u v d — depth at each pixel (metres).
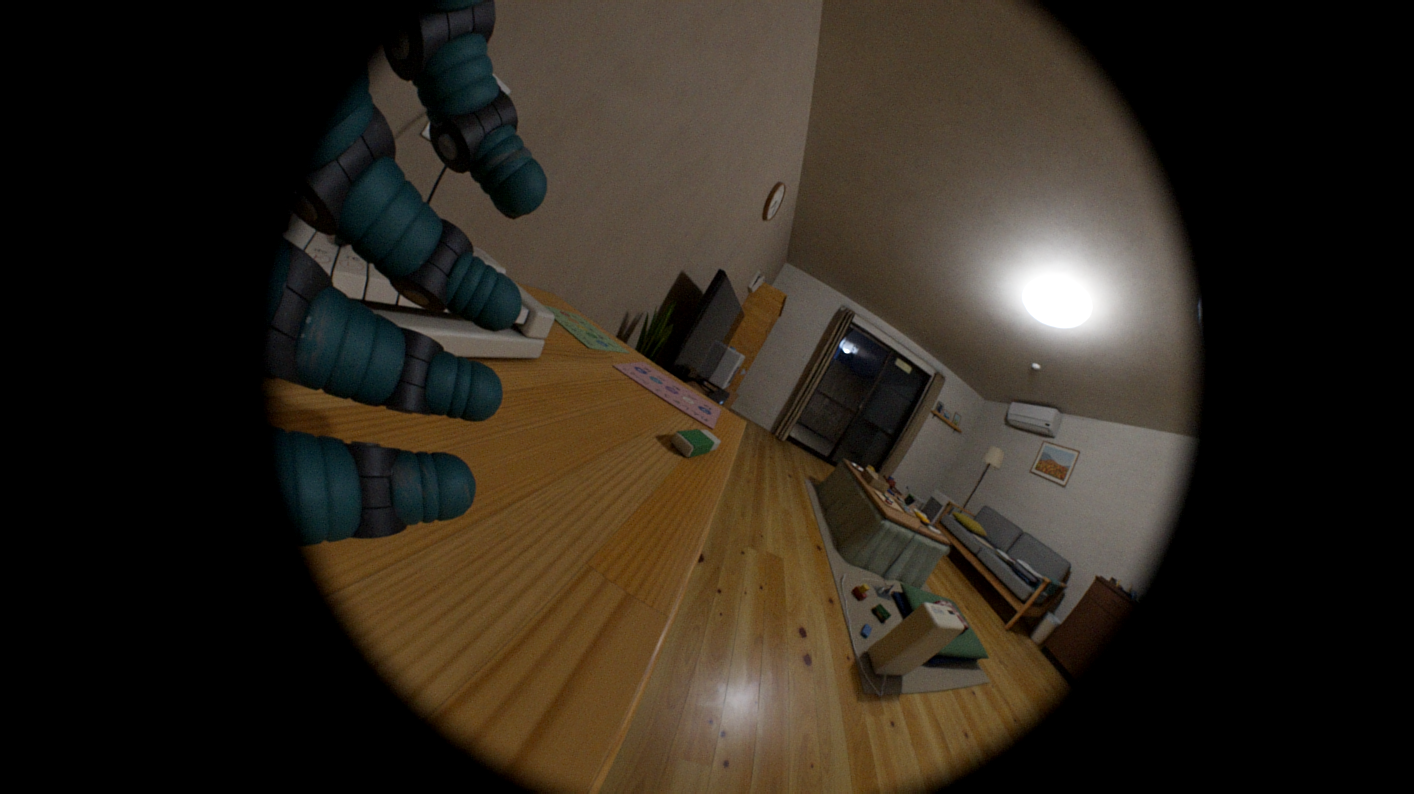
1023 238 0.783
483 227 0.246
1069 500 0.959
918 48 0.367
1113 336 0.494
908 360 3.340
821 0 0.342
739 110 0.598
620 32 0.182
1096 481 0.722
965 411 3.121
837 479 2.052
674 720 0.214
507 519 0.061
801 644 0.563
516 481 0.078
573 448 0.124
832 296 3.459
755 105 0.638
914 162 0.956
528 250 0.352
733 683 0.364
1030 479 1.607
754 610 0.678
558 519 0.078
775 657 0.488
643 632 0.053
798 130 1.080
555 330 0.278
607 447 0.146
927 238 1.435
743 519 1.262
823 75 0.744
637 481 0.133
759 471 2.027
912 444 3.262
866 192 1.435
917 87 0.544
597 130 0.314
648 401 0.259
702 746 0.159
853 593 0.926
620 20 0.161
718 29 0.292
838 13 0.381
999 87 0.284
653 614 0.062
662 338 0.869
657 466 0.160
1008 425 2.349
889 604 0.882
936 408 3.174
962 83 0.387
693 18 0.233
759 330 2.403
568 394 0.172
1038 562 0.866
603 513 0.096
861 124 0.934
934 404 3.217
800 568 1.026
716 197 0.859
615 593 0.062
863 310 3.395
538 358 0.189
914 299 2.302
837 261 2.657
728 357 1.981
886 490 1.659
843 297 3.437
